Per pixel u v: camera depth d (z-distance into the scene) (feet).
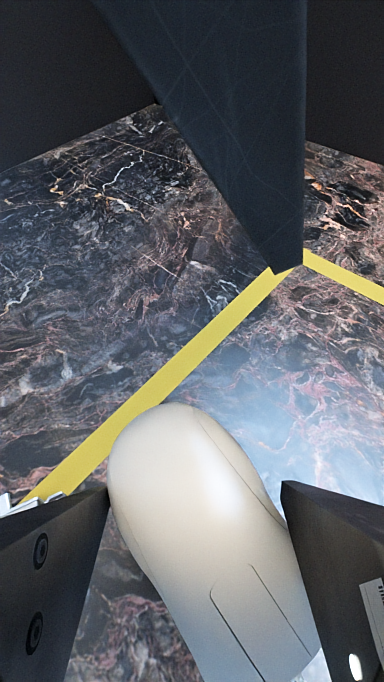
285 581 0.410
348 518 0.278
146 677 0.578
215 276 1.144
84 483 0.765
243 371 0.925
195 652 0.412
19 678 0.246
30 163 1.630
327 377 0.907
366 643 0.240
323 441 0.807
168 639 0.606
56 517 0.317
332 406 0.858
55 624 0.306
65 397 0.893
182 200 1.413
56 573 0.312
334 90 1.477
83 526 0.386
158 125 1.838
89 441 0.821
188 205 1.391
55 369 0.945
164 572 0.412
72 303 1.089
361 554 0.243
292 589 0.410
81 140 1.758
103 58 1.663
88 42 1.576
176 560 0.407
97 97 1.739
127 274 1.161
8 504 0.693
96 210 1.387
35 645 0.267
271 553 0.415
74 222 1.343
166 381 0.912
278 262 0.180
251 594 0.401
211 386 0.901
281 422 0.837
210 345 0.977
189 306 1.068
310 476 0.761
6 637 0.232
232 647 0.394
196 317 1.041
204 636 0.399
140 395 0.889
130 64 1.779
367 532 0.240
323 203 1.374
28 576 0.263
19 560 0.251
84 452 0.805
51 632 0.298
